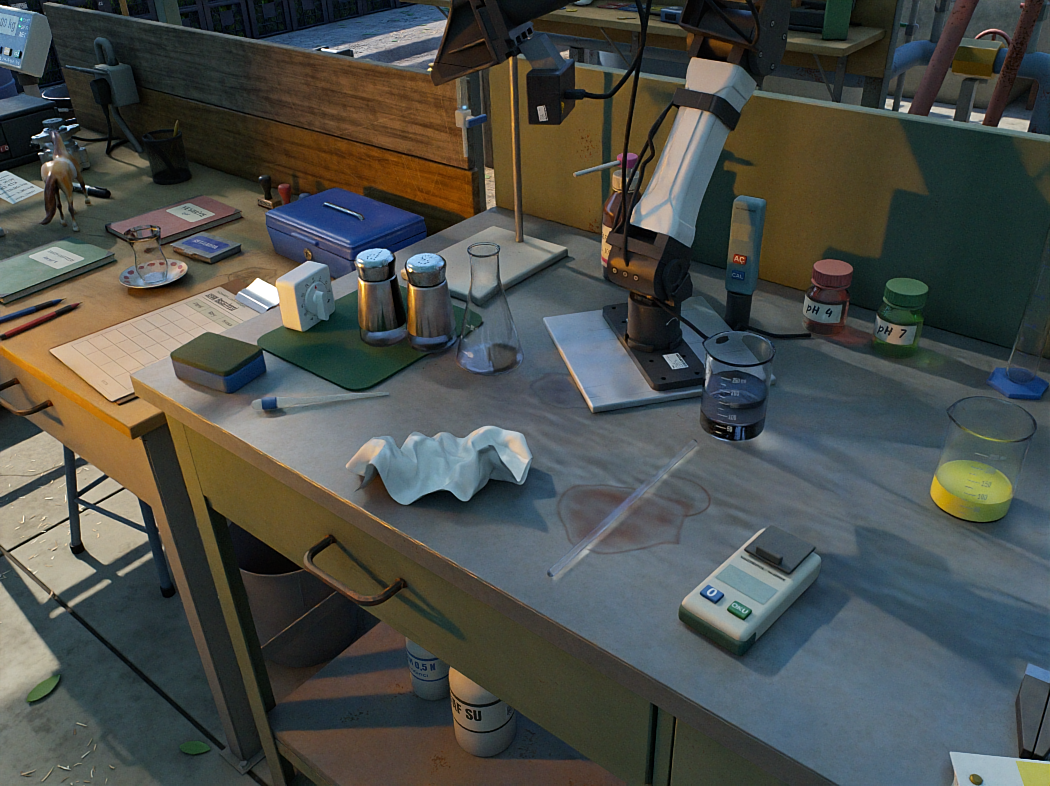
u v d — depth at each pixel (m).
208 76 1.911
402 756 1.397
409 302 1.099
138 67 2.071
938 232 1.091
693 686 0.693
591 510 0.869
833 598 0.765
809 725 0.661
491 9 0.803
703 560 0.808
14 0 5.547
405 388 1.063
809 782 0.638
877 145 1.092
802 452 0.937
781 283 1.257
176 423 1.133
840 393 1.028
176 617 1.925
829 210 1.166
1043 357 1.078
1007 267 1.058
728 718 0.668
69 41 2.219
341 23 7.344
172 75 1.996
